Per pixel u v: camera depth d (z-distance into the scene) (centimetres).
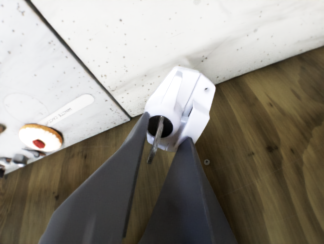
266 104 17.2
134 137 7.0
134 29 13.7
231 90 20.3
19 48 11.9
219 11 13.3
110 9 11.8
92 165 22.5
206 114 10.0
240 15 13.8
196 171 8.3
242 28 15.0
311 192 10.8
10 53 11.9
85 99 18.9
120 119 23.5
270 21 14.4
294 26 15.0
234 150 16.0
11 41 11.1
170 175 10.2
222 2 12.6
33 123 20.4
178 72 9.0
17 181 28.8
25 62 13.1
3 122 18.7
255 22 14.5
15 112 17.9
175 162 10.4
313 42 17.0
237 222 12.2
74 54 14.6
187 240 6.5
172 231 7.6
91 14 11.8
